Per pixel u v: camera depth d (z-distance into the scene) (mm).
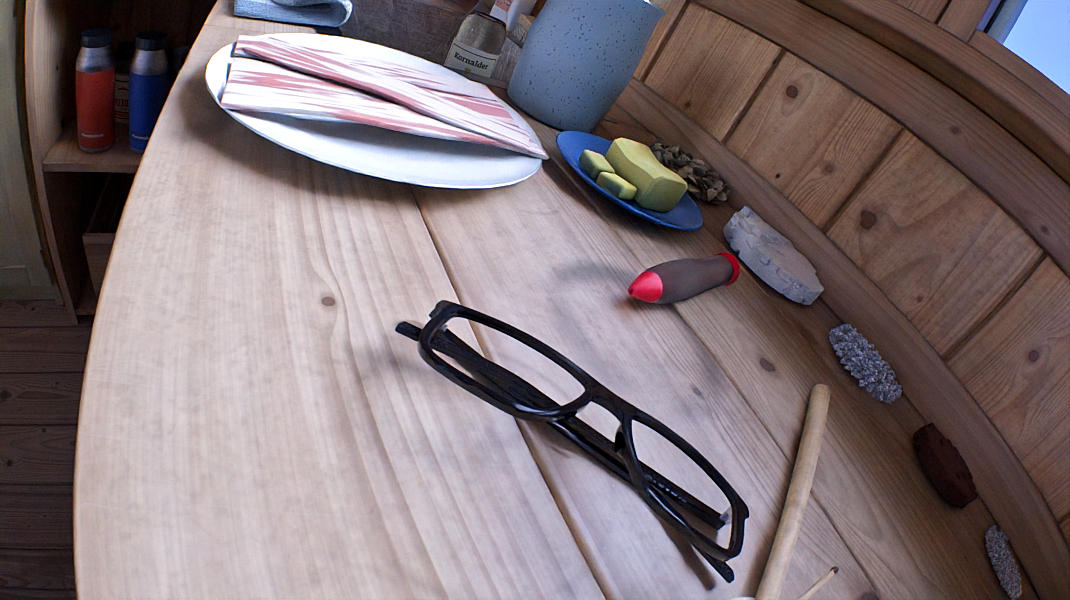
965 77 261
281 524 101
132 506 83
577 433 165
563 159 376
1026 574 233
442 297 191
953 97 310
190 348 121
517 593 114
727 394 230
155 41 603
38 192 597
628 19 358
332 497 112
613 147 373
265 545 95
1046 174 247
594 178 362
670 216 371
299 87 238
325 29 387
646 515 153
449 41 767
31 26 409
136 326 116
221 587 82
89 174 864
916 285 365
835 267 420
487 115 320
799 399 261
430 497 126
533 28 393
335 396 136
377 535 111
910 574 182
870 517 204
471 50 506
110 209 928
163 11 860
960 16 297
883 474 243
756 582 147
